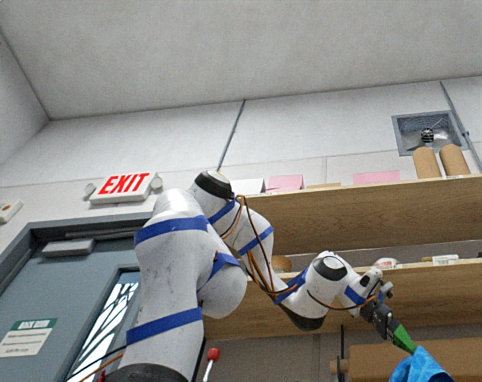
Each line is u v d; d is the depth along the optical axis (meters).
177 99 3.112
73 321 1.759
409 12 2.778
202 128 2.836
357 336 1.460
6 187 2.507
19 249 2.065
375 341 1.438
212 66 2.977
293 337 1.485
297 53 2.926
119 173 2.493
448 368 1.156
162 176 2.415
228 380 1.384
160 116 3.060
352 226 1.683
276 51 2.919
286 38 2.870
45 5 2.758
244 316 1.409
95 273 1.971
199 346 0.626
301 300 1.026
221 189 1.040
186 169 2.443
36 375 1.575
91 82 3.043
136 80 3.034
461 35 2.857
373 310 1.011
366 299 1.039
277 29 2.838
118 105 3.139
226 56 2.938
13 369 1.607
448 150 1.852
